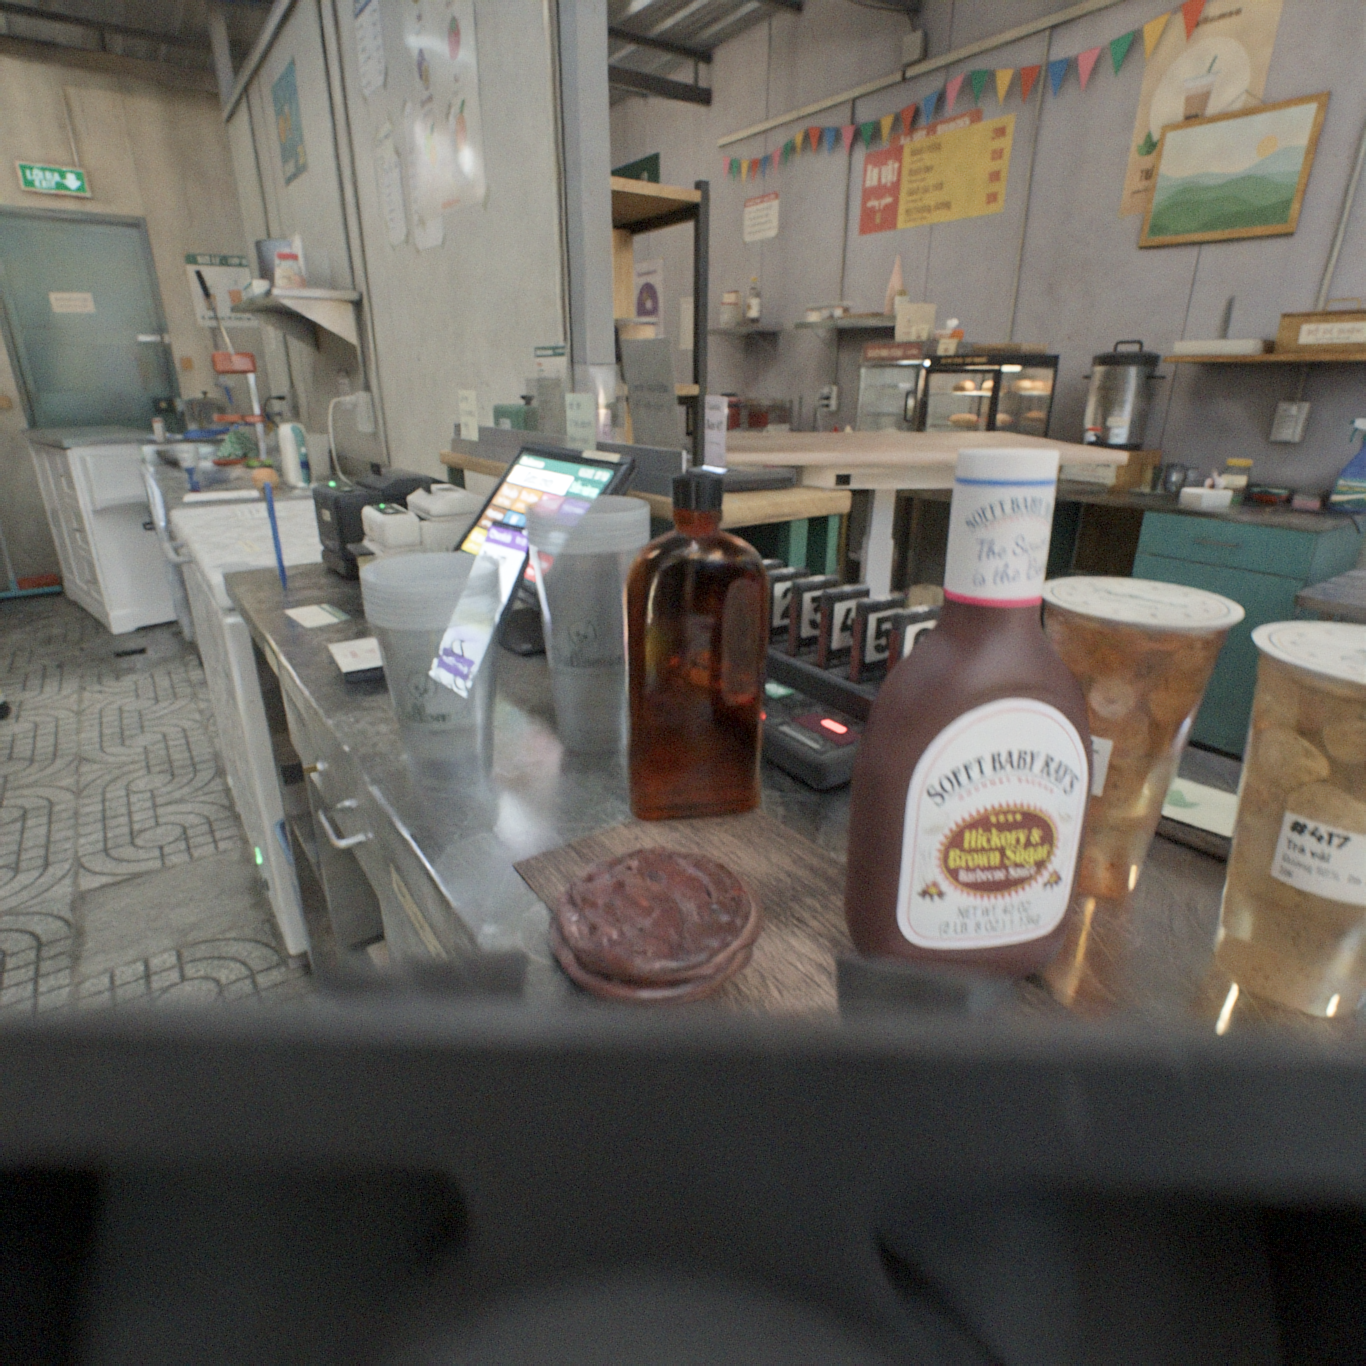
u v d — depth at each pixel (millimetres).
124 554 4081
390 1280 57
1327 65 2484
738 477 857
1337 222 2537
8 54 3993
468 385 1947
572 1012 61
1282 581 2457
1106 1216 58
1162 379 3039
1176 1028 60
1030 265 3367
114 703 3248
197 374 5231
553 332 1549
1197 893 463
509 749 641
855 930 389
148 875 2129
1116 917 442
